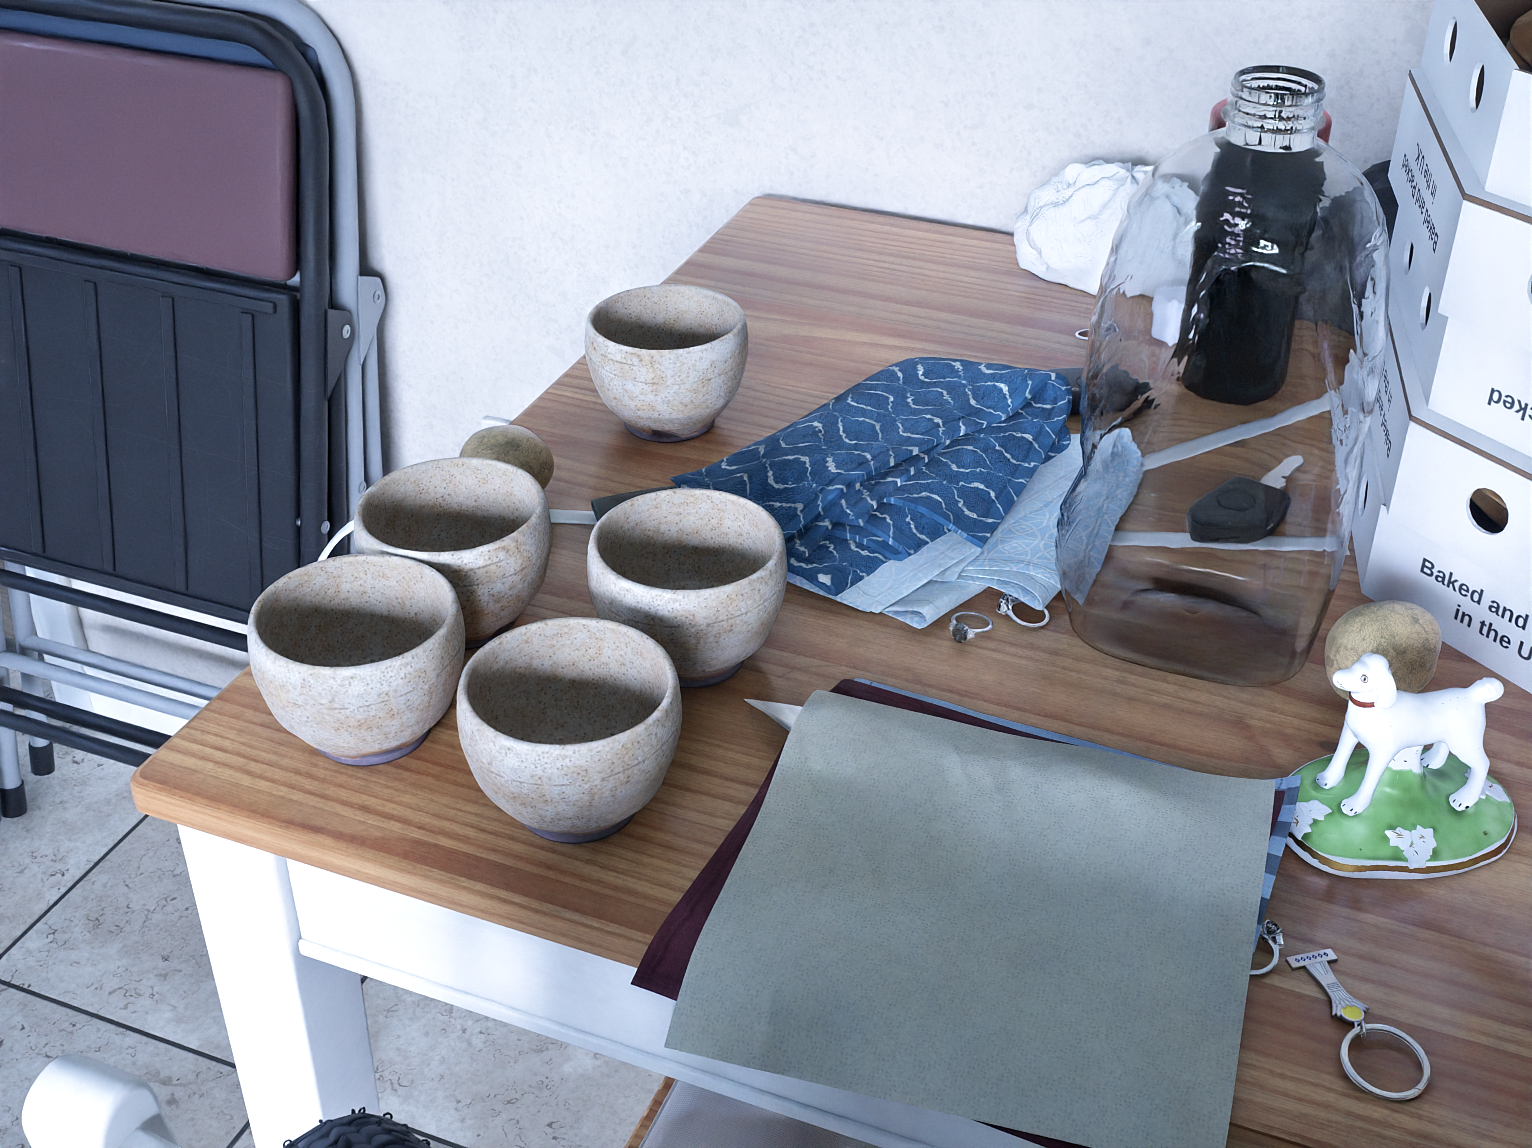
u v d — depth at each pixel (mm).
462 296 1479
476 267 1458
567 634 753
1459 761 758
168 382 1482
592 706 767
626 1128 1523
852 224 1253
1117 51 1167
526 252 1431
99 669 1769
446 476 863
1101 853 709
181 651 1866
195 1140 1513
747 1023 661
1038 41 1183
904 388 985
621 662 756
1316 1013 657
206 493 1511
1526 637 806
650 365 953
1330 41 1113
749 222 1256
